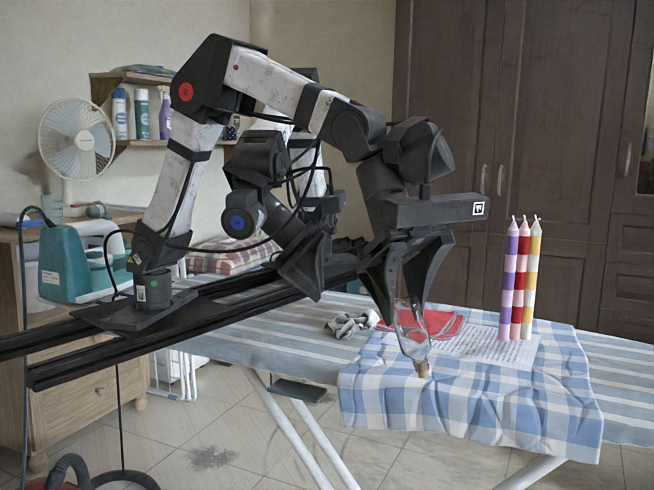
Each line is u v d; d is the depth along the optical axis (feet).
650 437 2.116
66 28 7.691
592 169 7.542
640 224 7.385
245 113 2.753
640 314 7.572
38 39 7.320
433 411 2.346
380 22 10.532
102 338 7.108
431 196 1.979
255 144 2.846
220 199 11.408
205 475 6.493
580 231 7.719
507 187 8.040
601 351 2.860
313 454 6.959
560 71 7.485
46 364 2.364
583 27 7.279
